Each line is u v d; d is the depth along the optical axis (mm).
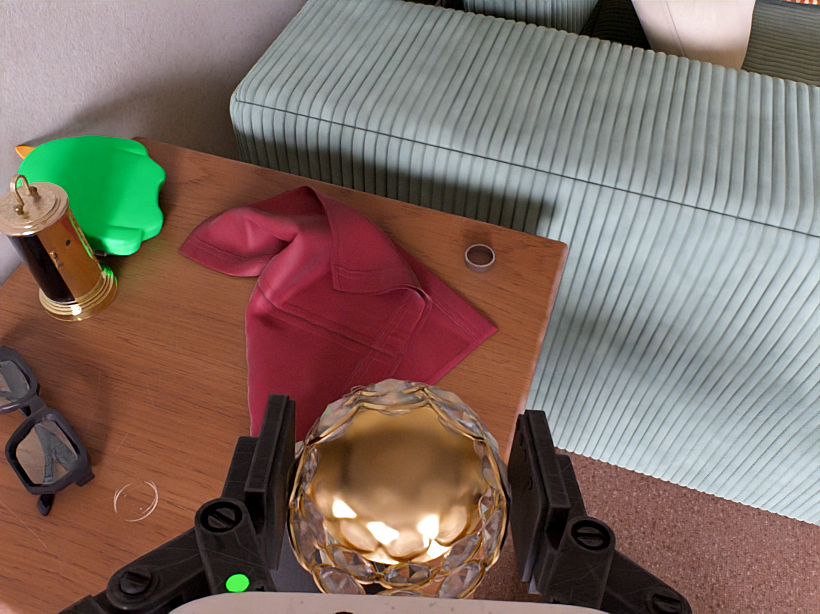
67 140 603
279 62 747
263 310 558
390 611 134
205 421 506
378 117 698
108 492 472
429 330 557
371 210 638
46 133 625
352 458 221
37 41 587
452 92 719
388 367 532
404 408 184
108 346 543
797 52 1041
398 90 719
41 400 488
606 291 747
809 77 1001
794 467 879
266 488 166
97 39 655
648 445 955
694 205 645
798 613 986
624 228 674
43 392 518
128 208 592
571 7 865
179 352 542
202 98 855
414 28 788
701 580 1012
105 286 564
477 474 222
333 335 549
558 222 695
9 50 562
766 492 947
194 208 635
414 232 623
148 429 502
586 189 665
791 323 694
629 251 692
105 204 583
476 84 728
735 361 762
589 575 155
